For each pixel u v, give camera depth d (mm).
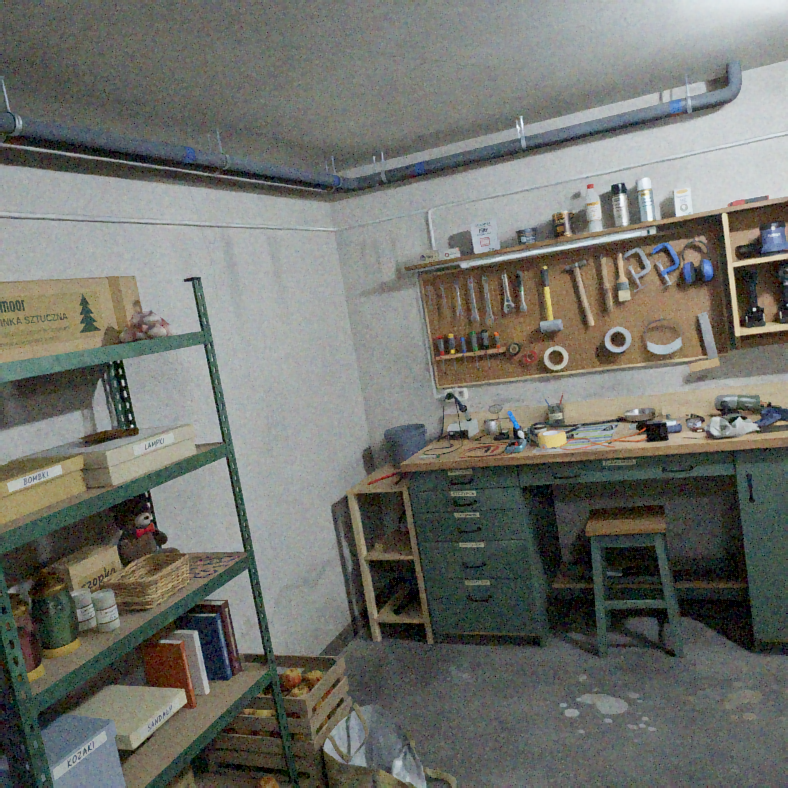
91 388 2426
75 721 1913
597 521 3278
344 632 3757
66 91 2107
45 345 1986
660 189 3451
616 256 3551
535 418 3836
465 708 3026
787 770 2373
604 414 3701
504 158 3692
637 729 2706
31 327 1950
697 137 3357
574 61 2657
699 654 3138
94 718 1913
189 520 2791
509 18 2113
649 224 3300
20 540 1640
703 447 2957
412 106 2908
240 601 3020
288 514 3404
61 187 2398
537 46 2413
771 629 3008
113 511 2313
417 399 4090
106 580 2078
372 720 2677
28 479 1765
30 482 1769
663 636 3336
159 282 2775
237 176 2975
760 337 3391
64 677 1707
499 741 2771
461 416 3985
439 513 3473
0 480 1719
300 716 2488
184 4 1678
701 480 3605
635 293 3547
